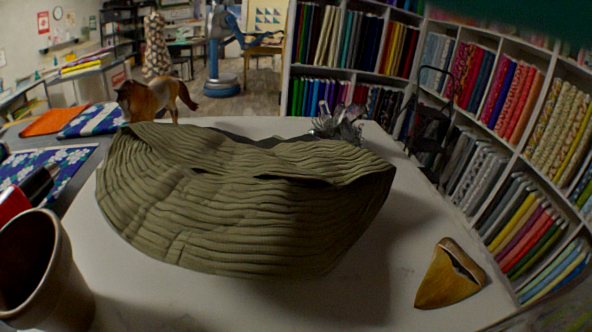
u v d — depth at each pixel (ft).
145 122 0.750
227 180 0.618
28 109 5.326
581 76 1.900
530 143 3.125
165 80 1.081
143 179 0.568
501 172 4.253
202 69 15.973
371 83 7.564
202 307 0.577
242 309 0.597
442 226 0.957
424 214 1.019
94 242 0.647
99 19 11.082
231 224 0.500
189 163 0.653
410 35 6.218
